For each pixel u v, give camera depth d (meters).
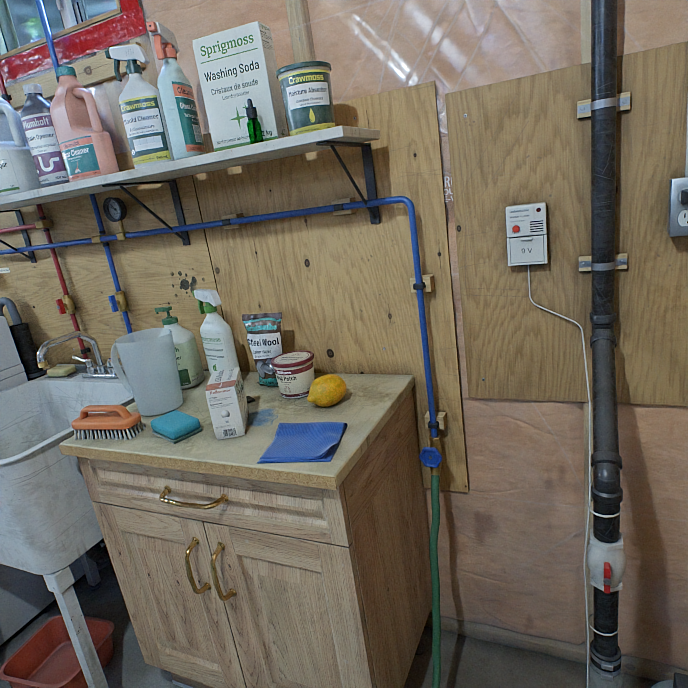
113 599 1.918
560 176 1.040
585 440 1.207
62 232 1.671
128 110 1.196
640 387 1.108
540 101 1.012
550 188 1.054
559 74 0.984
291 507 1.007
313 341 1.412
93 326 1.758
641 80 0.937
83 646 1.352
